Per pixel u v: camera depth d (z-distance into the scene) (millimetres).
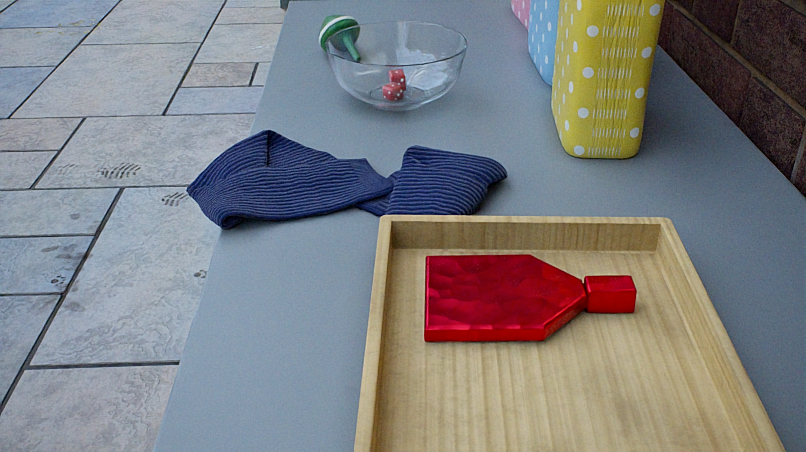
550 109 796
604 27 637
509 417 425
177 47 3647
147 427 1618
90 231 2271
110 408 1665
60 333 1880
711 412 427
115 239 2236
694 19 897
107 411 1658
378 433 416
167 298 1996
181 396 450
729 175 672
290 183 649
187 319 1922
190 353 482
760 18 737
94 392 1707
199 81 3278
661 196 642
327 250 578
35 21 4012
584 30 645
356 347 485
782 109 699
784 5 694
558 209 626
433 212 589
